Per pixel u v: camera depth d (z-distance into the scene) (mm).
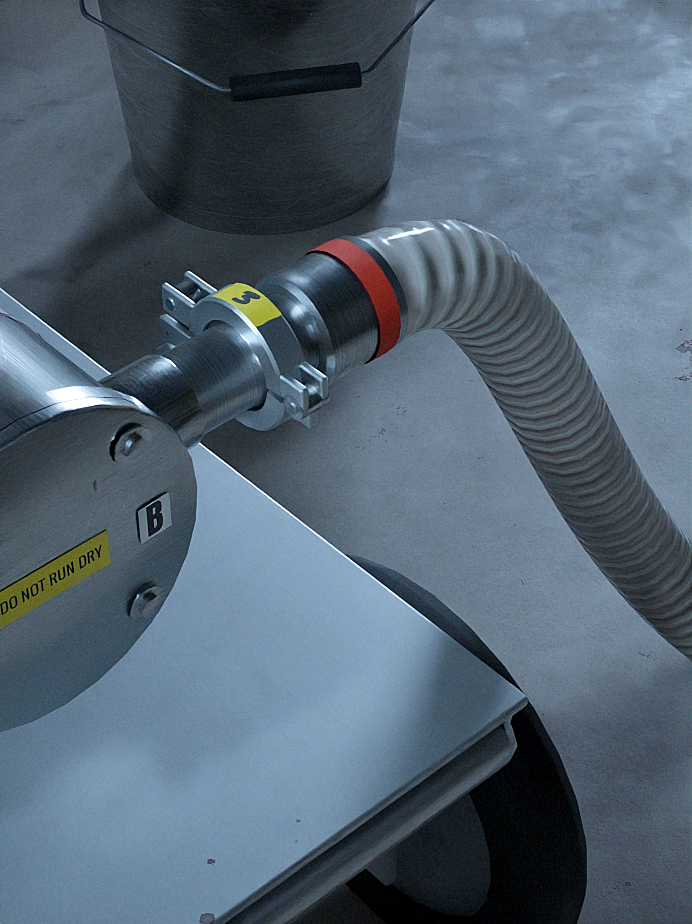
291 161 1653
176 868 881
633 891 1229
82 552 816
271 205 1684
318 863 896
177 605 994
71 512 800
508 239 1701
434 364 1585
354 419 1538
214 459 1069
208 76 1593
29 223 1718
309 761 924
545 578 1418
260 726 939
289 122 1624
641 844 1254
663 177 1765
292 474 1495
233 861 884
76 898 870
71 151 1795
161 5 1560
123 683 957
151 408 861
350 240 929
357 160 1689
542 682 1350
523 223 1717
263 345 881
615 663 1361
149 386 865
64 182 1761
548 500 1475
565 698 1339
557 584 1414
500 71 1888
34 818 901
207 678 960
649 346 1600
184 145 1656
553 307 1018
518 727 1030
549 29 1941
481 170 1773
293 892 887
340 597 997
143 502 828
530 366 1020
